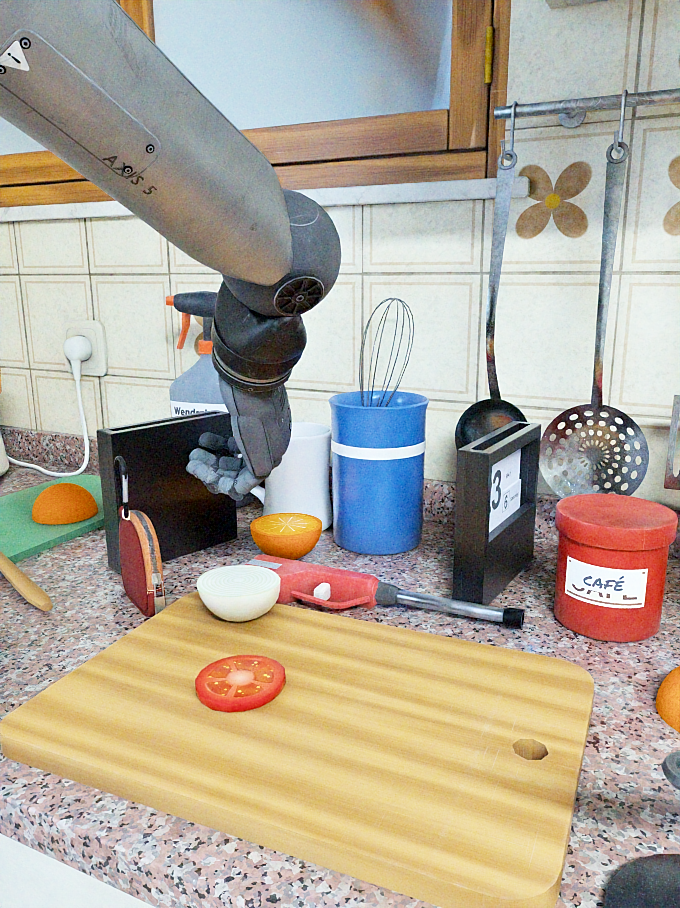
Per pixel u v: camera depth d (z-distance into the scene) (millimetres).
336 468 812
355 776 434
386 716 492
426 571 766
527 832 390
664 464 798
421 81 929
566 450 785
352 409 772
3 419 1261
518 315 832
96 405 1156
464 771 438
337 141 979
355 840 385
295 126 1001
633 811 427
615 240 706
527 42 765
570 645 615
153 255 1041
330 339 945
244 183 374
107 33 296
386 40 937
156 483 770
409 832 390
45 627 651
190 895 383
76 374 1121
